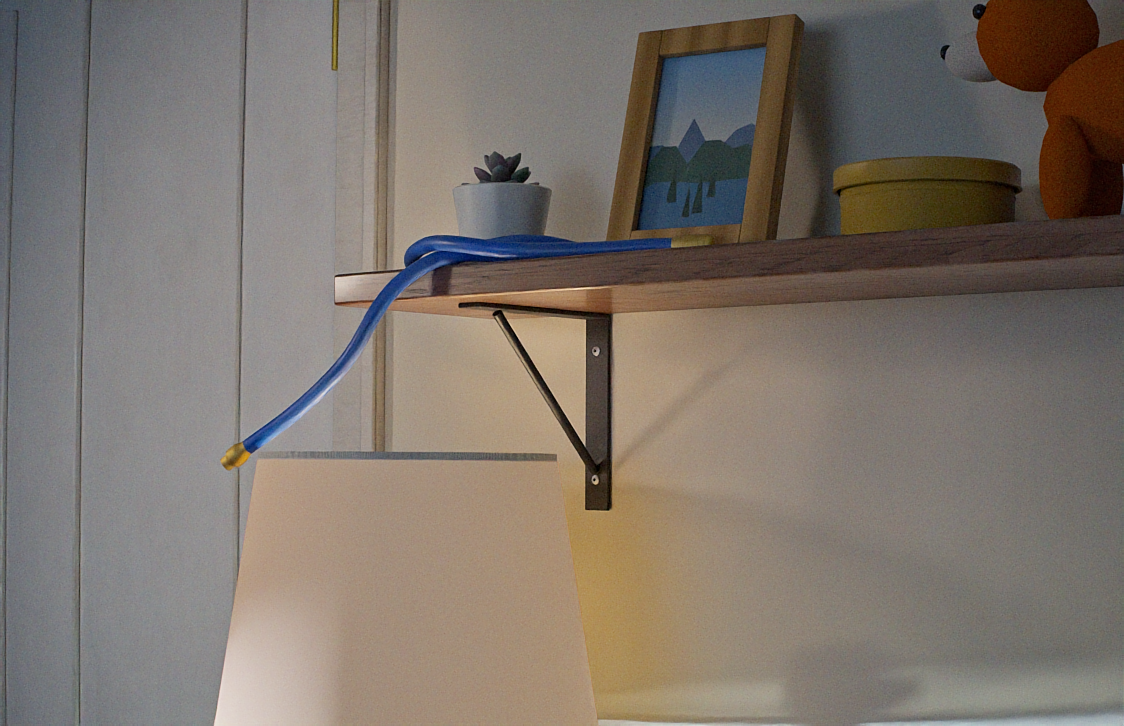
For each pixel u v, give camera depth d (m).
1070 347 1.503
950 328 1.566
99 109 2.240
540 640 1.567
